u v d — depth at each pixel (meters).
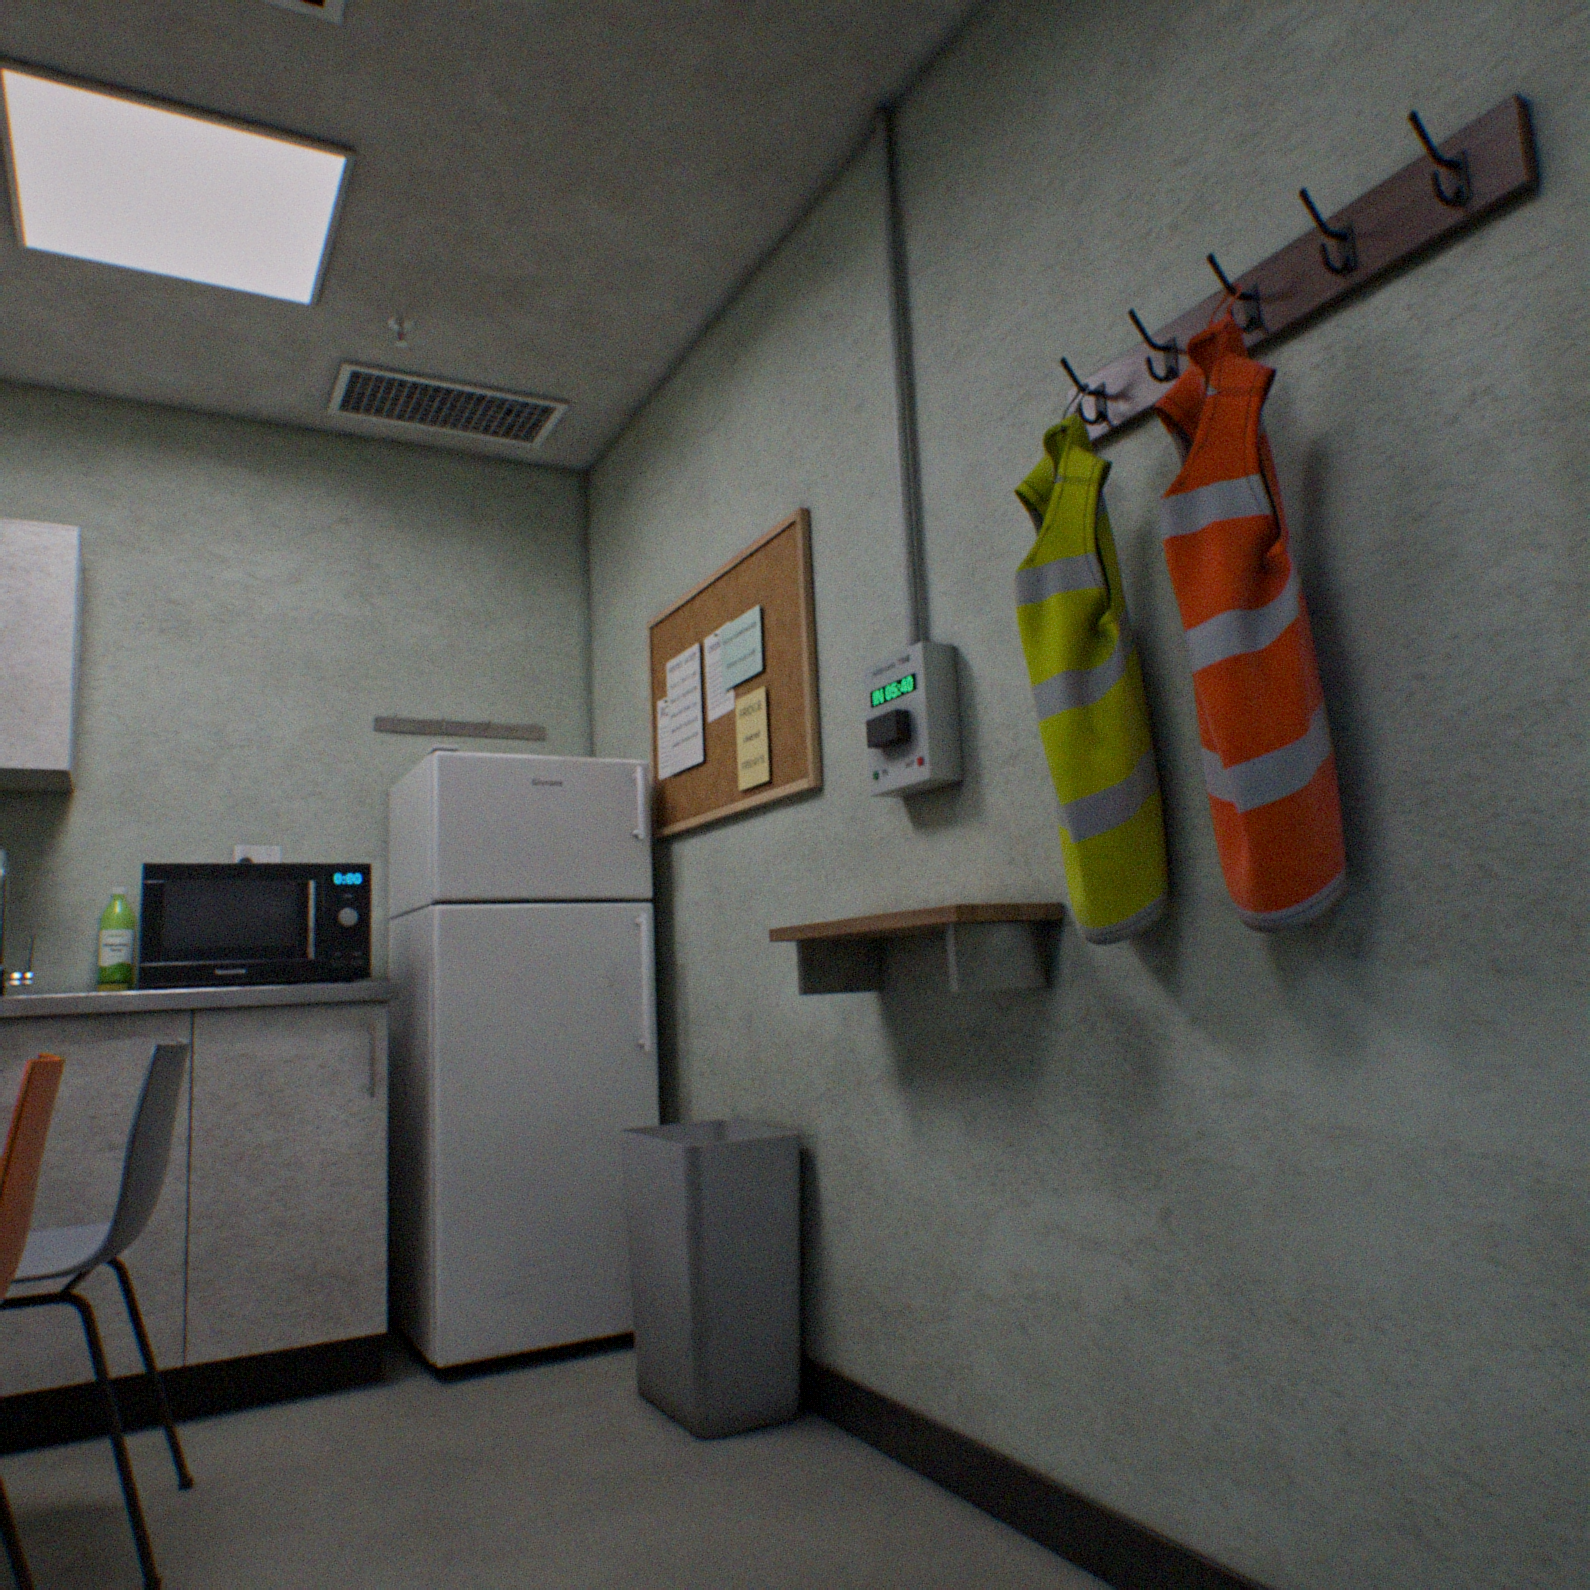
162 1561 1.955
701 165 2.518
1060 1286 1.863
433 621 3.670
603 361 3.282
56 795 3.147
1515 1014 1.263
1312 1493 1.461
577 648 3.871
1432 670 1.355
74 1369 2.506
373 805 3.510
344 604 3.556
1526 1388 1.243
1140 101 1.783
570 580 3.894
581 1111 3.011
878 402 2.400
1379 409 1.423
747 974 2.838
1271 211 1.569
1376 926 1.407
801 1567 1.834
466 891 2.961
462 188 2.555
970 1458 2.027
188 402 3.397
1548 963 1.235
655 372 3.353
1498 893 1.283
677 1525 1.998
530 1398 2.663
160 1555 1.977
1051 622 1.675
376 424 3.578
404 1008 3.213
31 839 3.107
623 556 3.650
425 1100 2.956
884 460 2.374
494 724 3.703
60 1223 2.532
